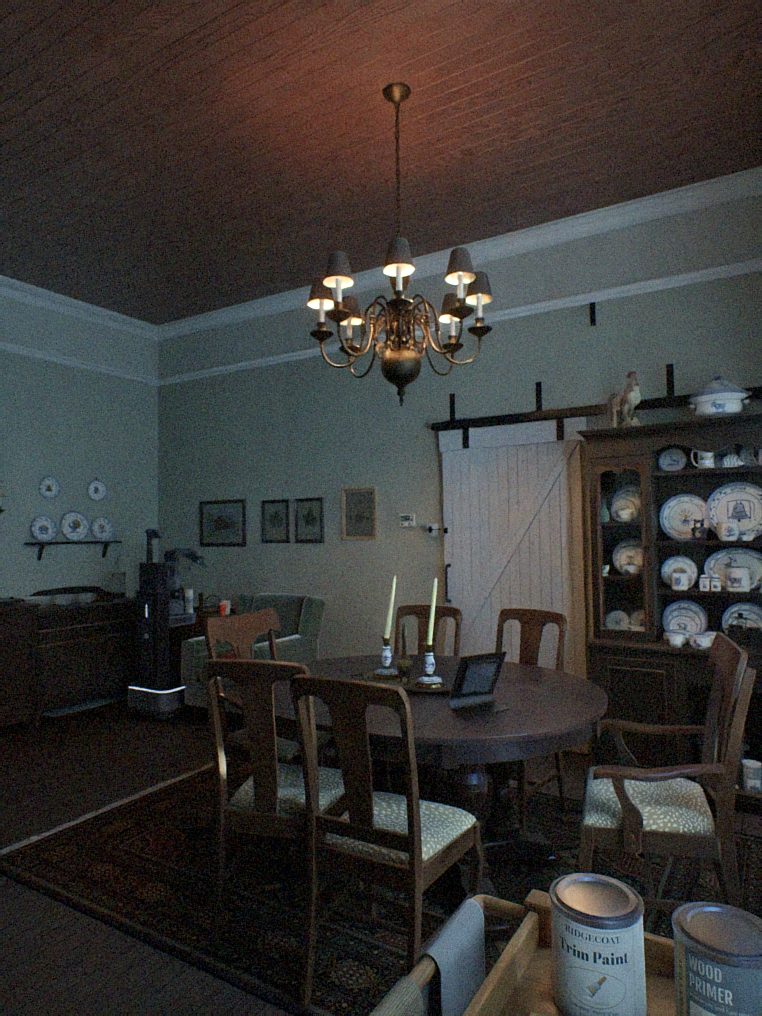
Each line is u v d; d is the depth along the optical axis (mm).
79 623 5091
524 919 891
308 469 5393
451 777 2425
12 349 5175
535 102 3095
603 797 2253
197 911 2425
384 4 2508
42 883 2634
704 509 3642
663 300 3991
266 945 2219
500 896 2497
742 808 3221
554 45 2732
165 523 6288
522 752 2117
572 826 3077
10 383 5169
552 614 3353
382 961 2129
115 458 5966
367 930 2293
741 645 3302
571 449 4174
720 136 3383
